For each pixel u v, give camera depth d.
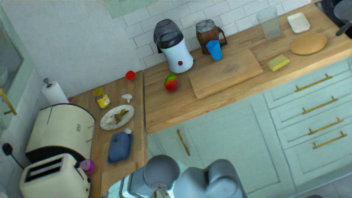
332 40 2.202
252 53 2.415
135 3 2.264
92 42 2.695
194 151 2.307
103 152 2.156
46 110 2.380
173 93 2.384
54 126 2.211
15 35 1.933
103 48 2.712
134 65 2.762
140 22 2.651
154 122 2.214
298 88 2.162
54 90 2.487
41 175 1.872
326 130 2.300
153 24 2.659
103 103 2.505
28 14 2.614
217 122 2.255
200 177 0.890
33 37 2.668
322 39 2.225
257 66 2.242
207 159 2.340
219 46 2.486
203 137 2.286
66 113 2.321
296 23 2.491
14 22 2.628
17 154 2.129
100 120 2.435
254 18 2.671
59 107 2.373
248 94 2.146
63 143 2.090
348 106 2.250
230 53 2.512
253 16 2.666
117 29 2.670
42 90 2.499
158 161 1.089
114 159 2.045
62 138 2.122
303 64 2.129
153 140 2.256
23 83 1.826
